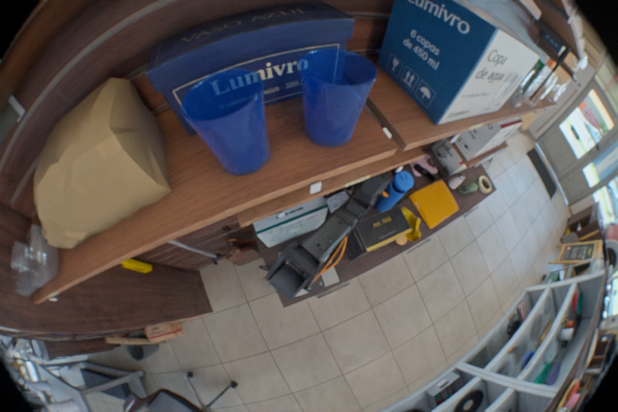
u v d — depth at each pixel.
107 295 0.497
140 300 0.681
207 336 1.282
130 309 0.590
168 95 0.200
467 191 0.922
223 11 0.197
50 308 0.211
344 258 0.848
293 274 0.438
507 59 0.160
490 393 0.672
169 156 0.270
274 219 0.669
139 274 0.756
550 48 0.237
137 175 0.182
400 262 1.501
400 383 1.147
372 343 1.287
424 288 1.424
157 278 0.891
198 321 1.320
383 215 0.645
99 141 0.125
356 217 0.523
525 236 1.554
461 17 0.137
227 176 0.258
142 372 1.060
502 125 0.511
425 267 1.483
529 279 1.374
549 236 1.542
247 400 1.100
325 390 1.152
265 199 0.259
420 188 0.967
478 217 1.635
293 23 0.180
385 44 0.297
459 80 0.208
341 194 0.671
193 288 1.239
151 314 0.708
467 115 0.308
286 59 0.231
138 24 0.143
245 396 1.113
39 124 0.124
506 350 0.832
